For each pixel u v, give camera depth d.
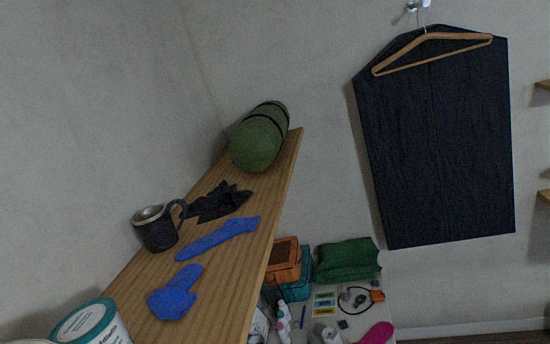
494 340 1.926
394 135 1.477
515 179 1.587
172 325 0.607
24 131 0.691
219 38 1.542
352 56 1.481
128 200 0.942
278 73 1.564
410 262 1.871
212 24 1.522
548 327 1.886
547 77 1.393
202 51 1.579
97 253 0.801
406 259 1.868
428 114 1.417
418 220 1.628
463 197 1.538
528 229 1.679
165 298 0.655
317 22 1.448
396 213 1.632
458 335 2.014
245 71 1.585
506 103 1.347
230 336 0.540
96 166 0.857
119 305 0.718
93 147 0.861
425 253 1.832
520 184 1.593
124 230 0.903
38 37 0.772
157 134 1.148
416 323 2.044
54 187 0.729
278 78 1.573
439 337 2.045
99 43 0.966
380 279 1.605
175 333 0.586
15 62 0.704
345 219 1.826
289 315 1.538
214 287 0.671
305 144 1.686
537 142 1.504
